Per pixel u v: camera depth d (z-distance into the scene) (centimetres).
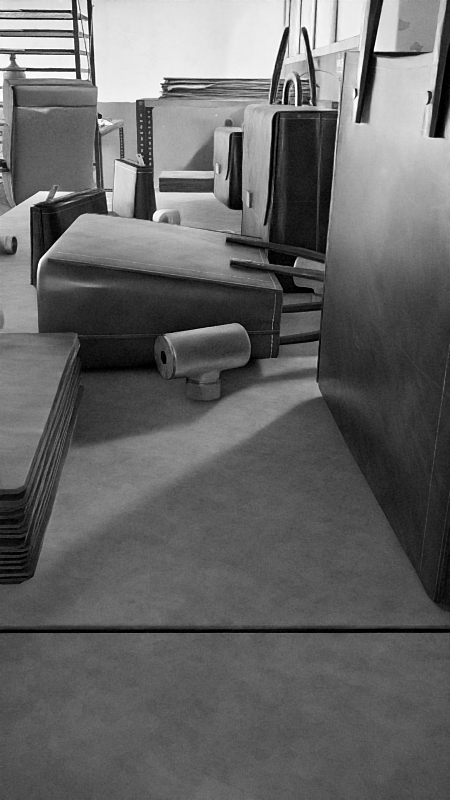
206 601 44.6
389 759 34.3
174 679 38.7
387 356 49.7
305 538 50.8
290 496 56.0
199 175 377.2
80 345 76.7
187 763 34.0
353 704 37.3
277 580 46.5
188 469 59.7
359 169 56.6
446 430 40.3
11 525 44.0
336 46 396.7
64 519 52.7
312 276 83.2
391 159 49.2
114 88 698.6
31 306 102.3
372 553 49.3
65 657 40.1
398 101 48.4
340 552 49.3
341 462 61.1
